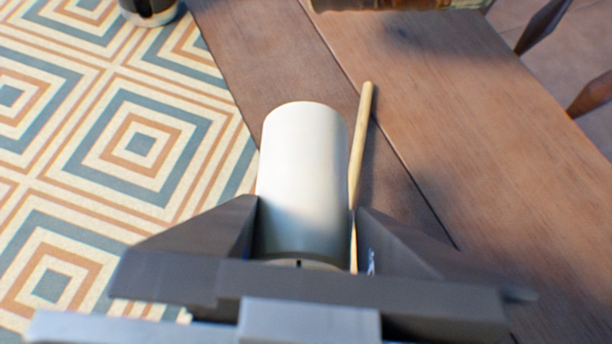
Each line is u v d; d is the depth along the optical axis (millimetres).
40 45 331
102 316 68
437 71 370
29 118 301
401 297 71
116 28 348
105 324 67
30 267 255
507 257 297
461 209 310
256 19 374
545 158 341
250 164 305
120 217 276
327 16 385
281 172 170
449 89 363
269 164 176
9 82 312
